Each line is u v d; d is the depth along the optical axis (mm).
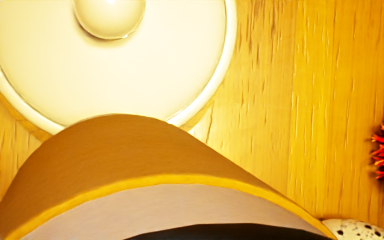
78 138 116
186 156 93
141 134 110
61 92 207
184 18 210
